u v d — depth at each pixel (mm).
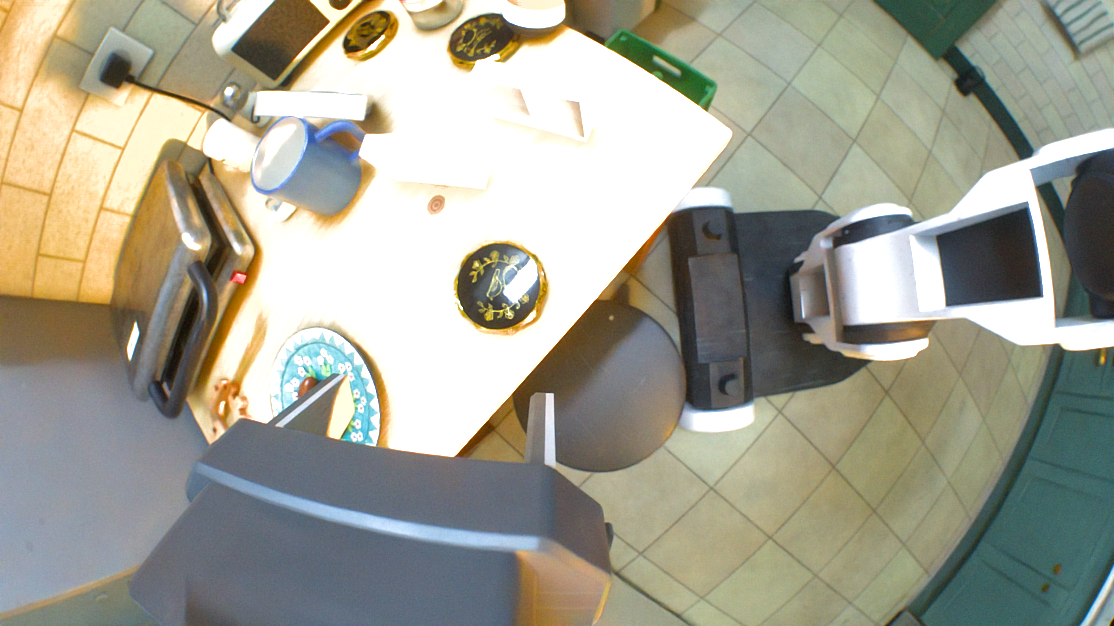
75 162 196
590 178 319
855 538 876
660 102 313
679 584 966
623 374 602
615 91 320
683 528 981
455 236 334
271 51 321
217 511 54
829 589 872
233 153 341
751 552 939
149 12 179
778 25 1011
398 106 354
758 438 966
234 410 357
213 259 322
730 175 1020
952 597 570
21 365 134
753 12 1027
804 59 992
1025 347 756
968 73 756
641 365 597
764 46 1017
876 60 940
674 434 1005
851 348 416
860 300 372
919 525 823
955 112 864
